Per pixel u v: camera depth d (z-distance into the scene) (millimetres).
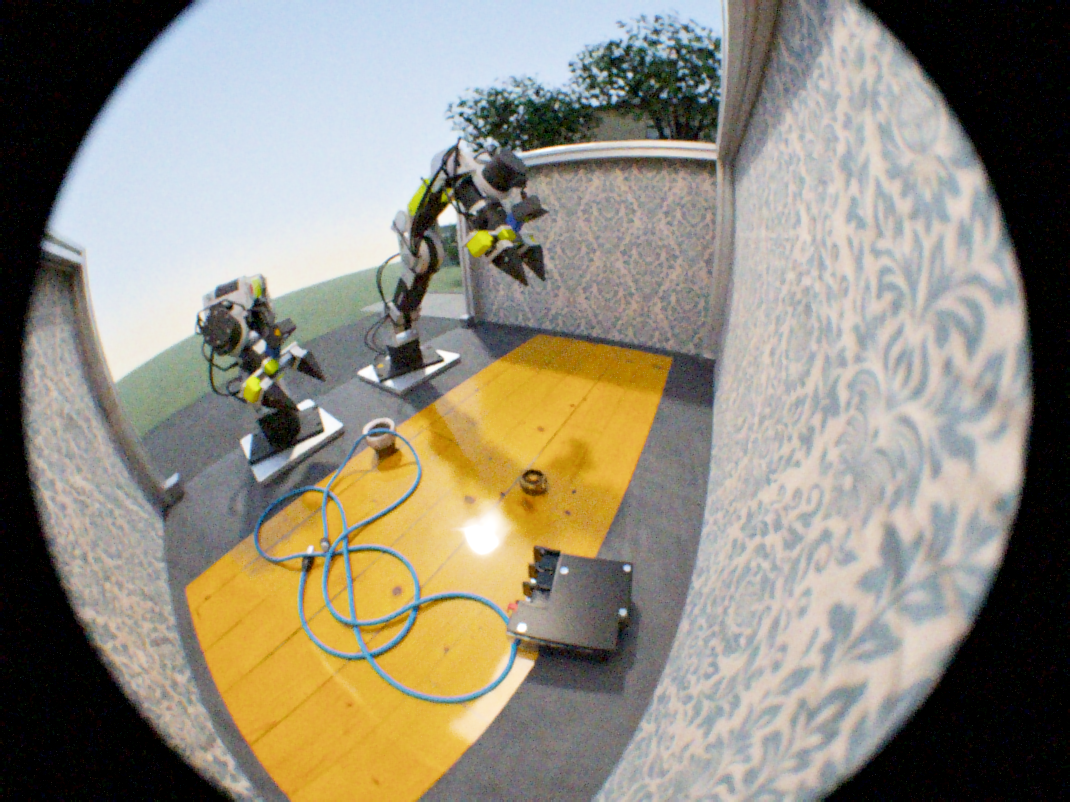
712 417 511
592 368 715
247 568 244
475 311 1068
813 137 82
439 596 257
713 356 667
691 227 616
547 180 746
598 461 439
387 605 247
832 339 96
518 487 404
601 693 168
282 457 434
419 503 380
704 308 690
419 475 421
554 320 951
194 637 119
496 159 351
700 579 224
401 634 216
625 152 575
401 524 348
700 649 134
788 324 167
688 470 403
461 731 138
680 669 143
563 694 171
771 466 154
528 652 210
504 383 671
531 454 463
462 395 634
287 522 328
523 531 340
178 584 168
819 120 66
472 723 146
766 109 152
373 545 309
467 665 198
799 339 143
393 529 340
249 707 86
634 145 555
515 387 653
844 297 84
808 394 120
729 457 290
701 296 681
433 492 399
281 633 185
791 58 59
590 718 147
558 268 862
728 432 332
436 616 242
